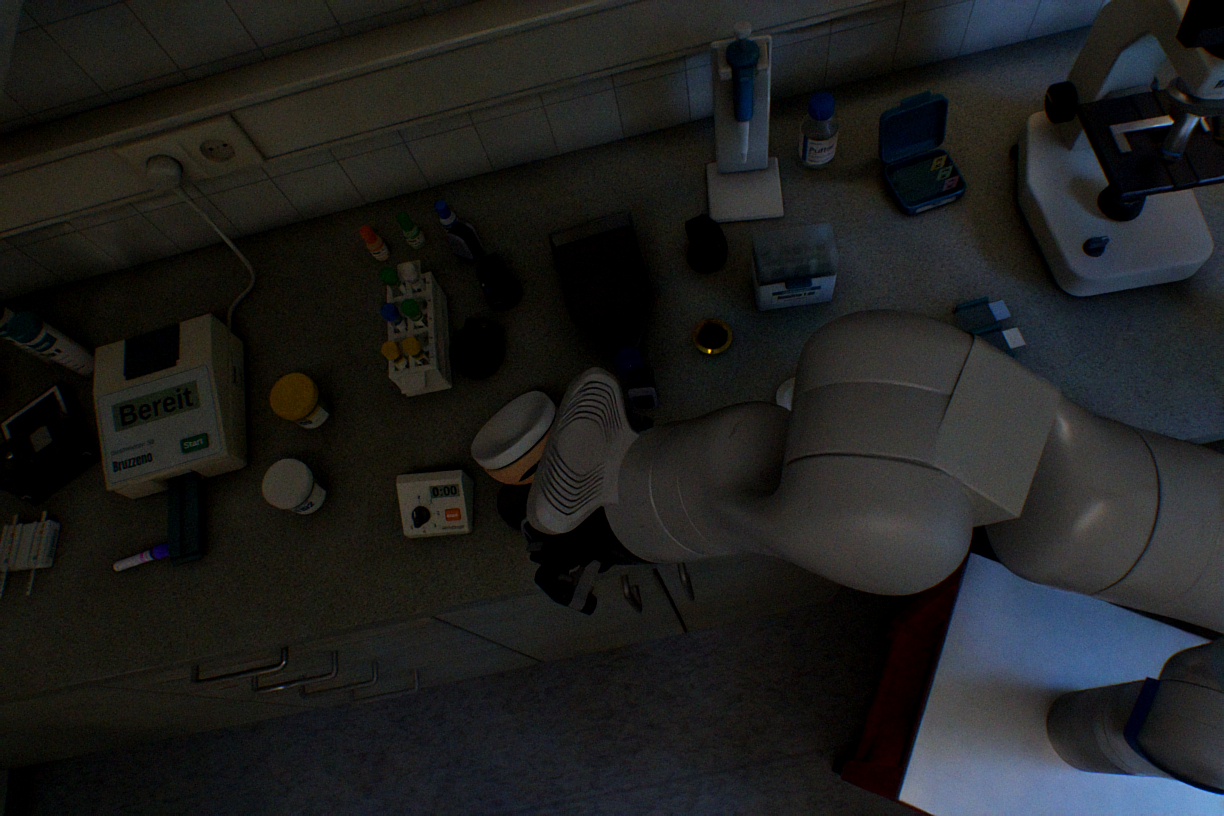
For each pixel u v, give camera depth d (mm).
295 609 961
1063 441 286
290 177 1118
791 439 298
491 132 1113
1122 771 811
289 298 1149
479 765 1704
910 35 1088
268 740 1792
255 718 1673
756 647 1715
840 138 1113
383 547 976
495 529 963
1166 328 934
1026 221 1018
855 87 1145
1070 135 977
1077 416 286
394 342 970
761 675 1691
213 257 1202
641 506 398
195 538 993
